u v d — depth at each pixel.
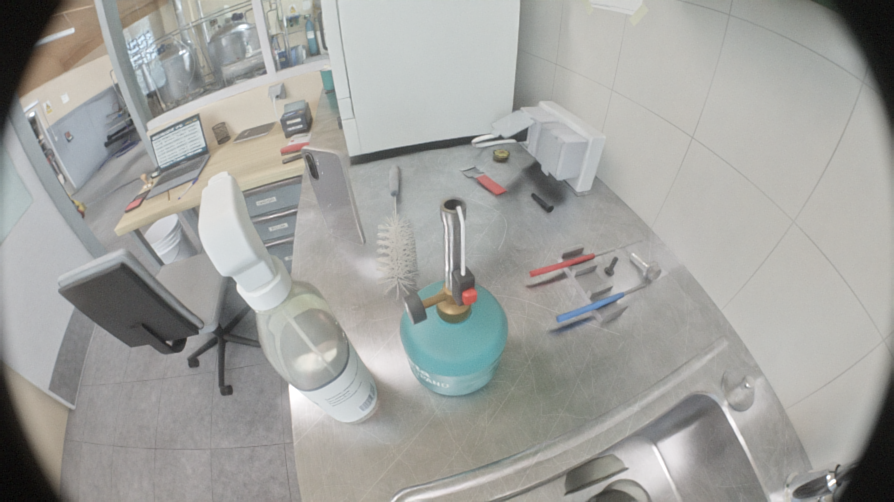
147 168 3.029
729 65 0.245
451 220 0.189
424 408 0.298
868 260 0.115
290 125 1.154
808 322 0.203
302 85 1.314
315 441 0.267
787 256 0.234
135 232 0.924
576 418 0.281
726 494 0.217
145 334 0.681
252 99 1.260
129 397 0.974
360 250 0.461
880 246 0.098
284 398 1.120
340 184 0.387
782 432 0.202
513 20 0.521
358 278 0.423
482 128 0.698
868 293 0.115
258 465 0.899
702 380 0.285
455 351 0.257
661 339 0.337
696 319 0.351
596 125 0.562
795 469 0.158
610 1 0.389
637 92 0.428
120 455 0.737
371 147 0.651
